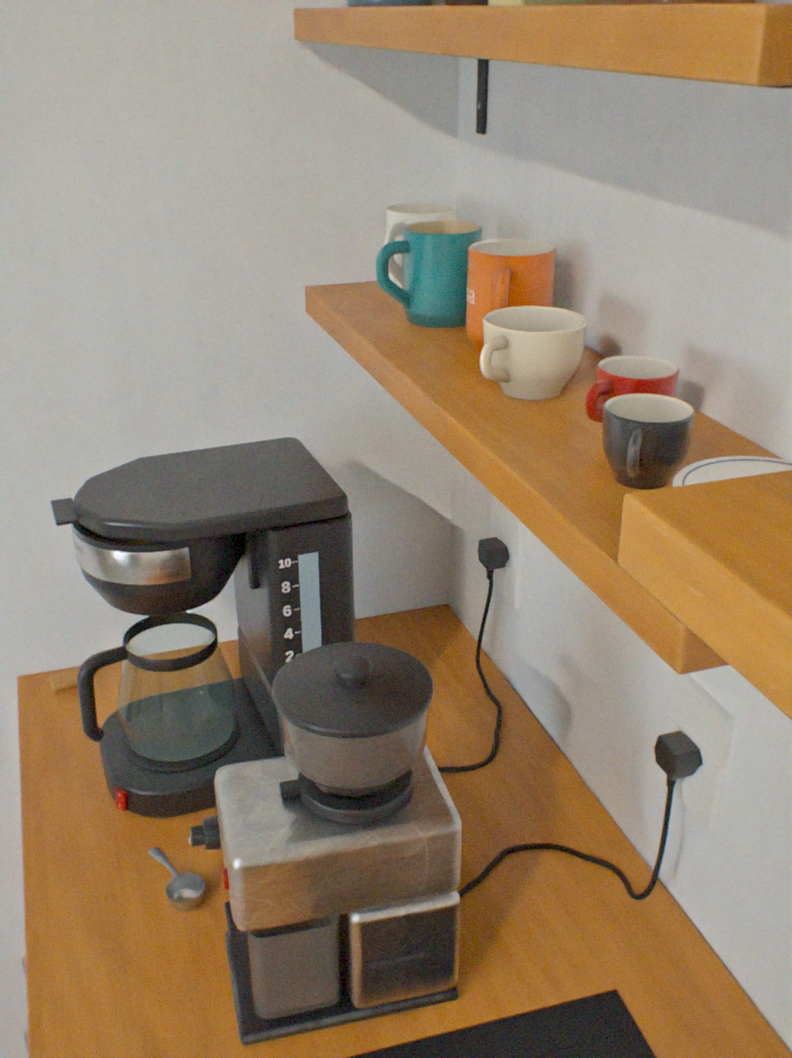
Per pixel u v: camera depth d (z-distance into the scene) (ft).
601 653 3.722
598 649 3.740
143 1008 3.087
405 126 4.202
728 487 1.391
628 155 3.110
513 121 3.792
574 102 3.364
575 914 3.399
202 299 4.230
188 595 3.510
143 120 3.899
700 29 1.627
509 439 2.741
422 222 3.758
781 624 1.102
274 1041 2.986
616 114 3.140
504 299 3.170
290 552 3.518
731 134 2.650
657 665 3.365
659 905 3.432
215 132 3.993
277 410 4.517
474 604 4.862
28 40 3.683
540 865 3.594
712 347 2.850
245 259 4.218
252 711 4.152
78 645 4.673
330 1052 2.954
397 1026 3.028
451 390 3.094
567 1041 2.981
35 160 3.842
